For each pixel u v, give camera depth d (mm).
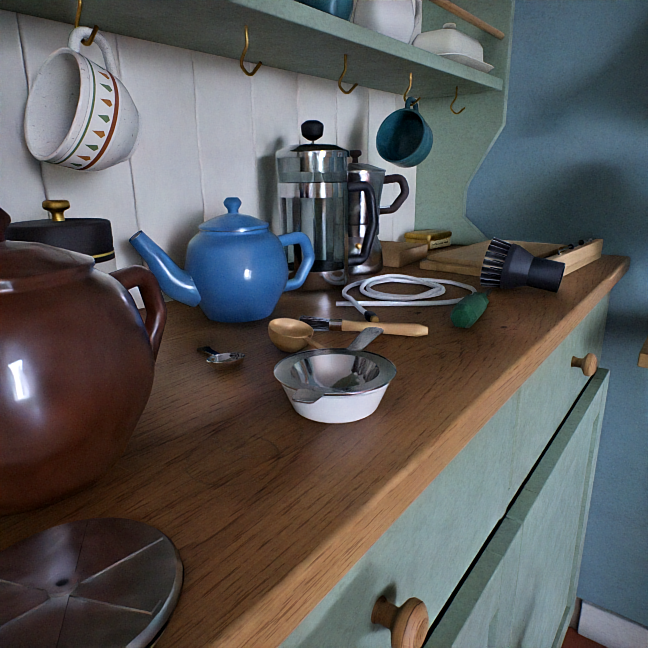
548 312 586
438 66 763
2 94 470
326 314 589
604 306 923
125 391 255
